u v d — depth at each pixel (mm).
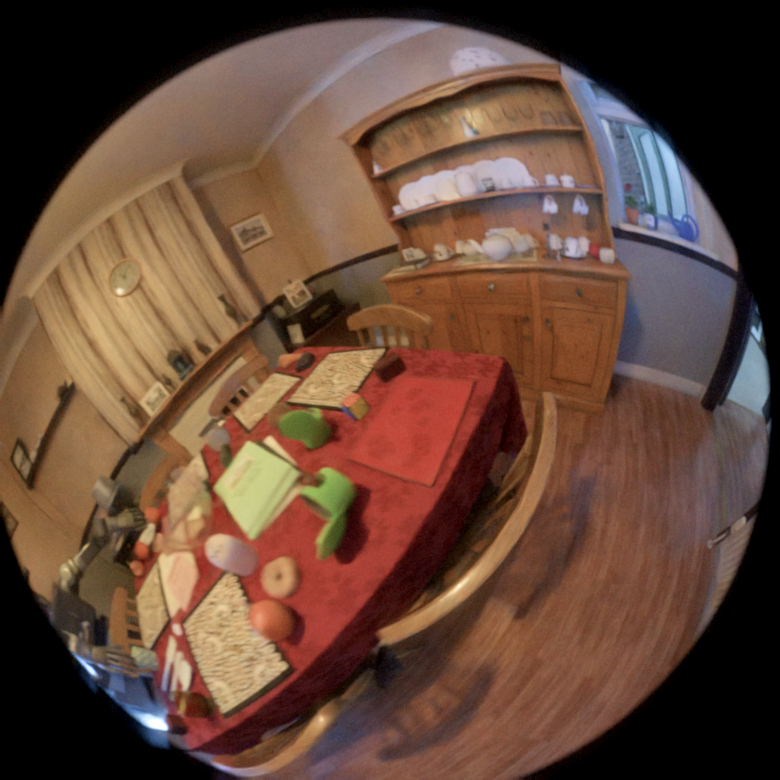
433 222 1175
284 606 319
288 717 194
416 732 288
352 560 357
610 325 652
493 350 1229
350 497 407
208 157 737
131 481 1208
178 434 1298
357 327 1036
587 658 271
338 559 366
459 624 658
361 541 378
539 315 892
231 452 775
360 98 534
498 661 467
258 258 1748
